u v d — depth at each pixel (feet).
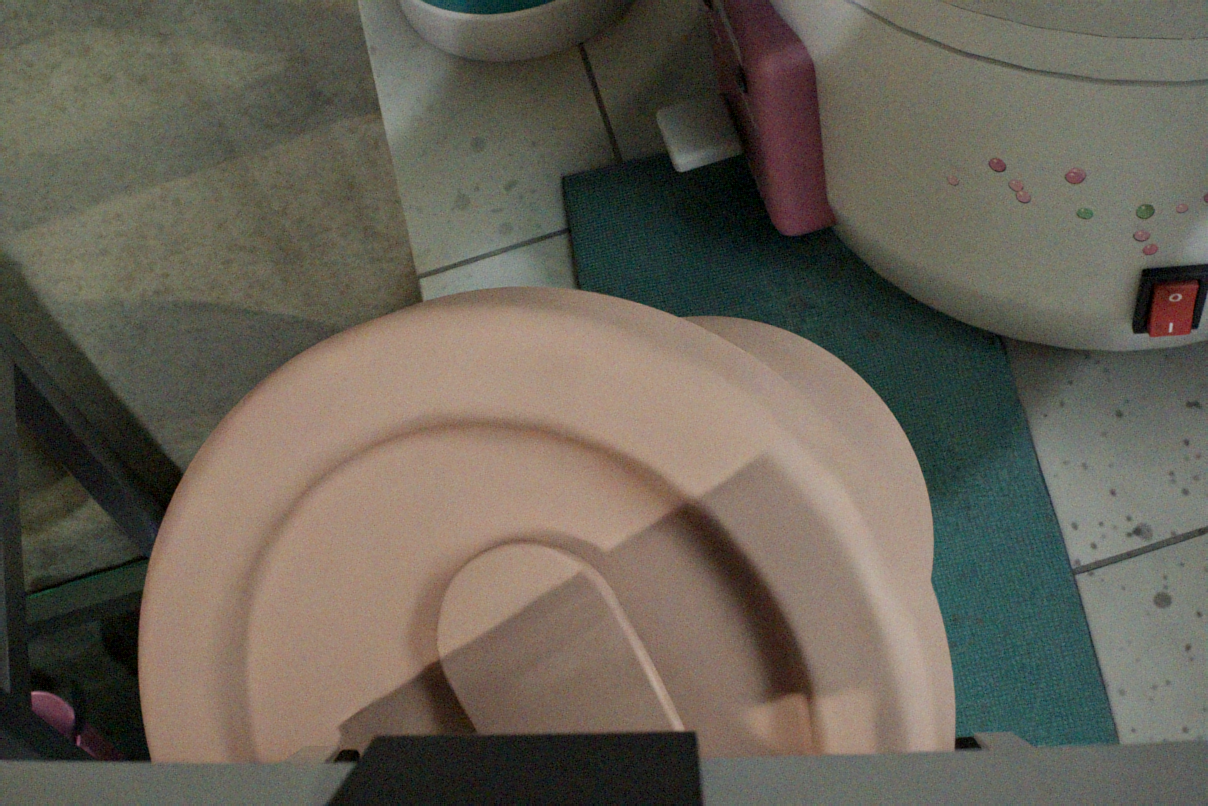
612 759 0.201
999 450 1.789
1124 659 1.651
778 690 0.474
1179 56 1.315
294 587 0.525
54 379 3.333
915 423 1.826
